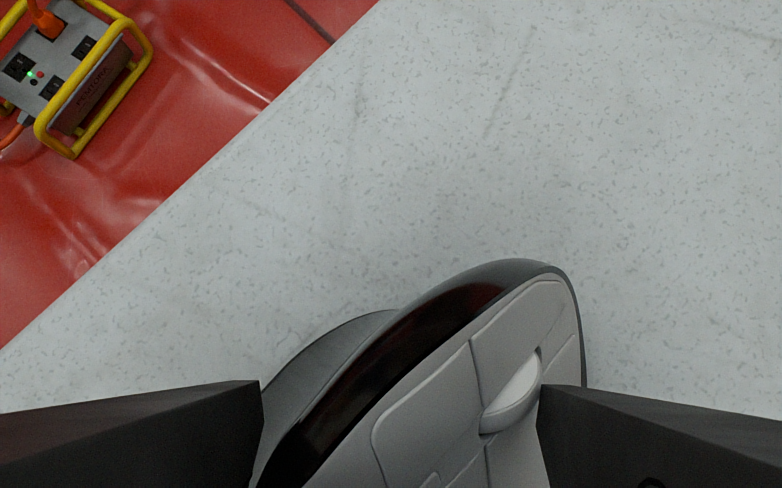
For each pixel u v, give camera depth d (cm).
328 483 10.0
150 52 96.9
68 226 94.3
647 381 16.6
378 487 10.6
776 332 16.8
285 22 99.4
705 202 17.5
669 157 17.7
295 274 17.4
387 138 18.0
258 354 17.0
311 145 18.1
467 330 10.9
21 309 92.2
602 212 17.5
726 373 16.6
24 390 17.0
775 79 18.0
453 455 11.8
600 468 8.9
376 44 18.6
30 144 96.8
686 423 7.1
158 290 17.4
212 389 10.6
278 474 10.1
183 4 100.4
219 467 10.0
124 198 94.8
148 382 17.0
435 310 11.1
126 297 17.4
